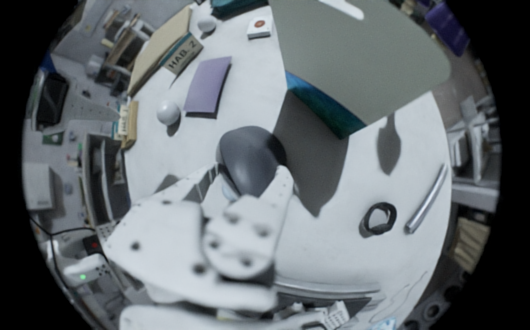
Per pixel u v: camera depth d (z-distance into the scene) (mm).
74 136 512
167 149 211
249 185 91
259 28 164
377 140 131
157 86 237
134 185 249
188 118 200
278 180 84
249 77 175
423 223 95
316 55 67
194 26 226
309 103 142
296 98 158
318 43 56
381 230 104
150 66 223
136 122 251
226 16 200
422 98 102
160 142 218
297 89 138
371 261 120
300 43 67
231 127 179
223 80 186
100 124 930
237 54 183
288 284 136
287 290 124
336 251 137
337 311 73
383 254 115
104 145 855
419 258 83
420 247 89
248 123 173
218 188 181
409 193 112
